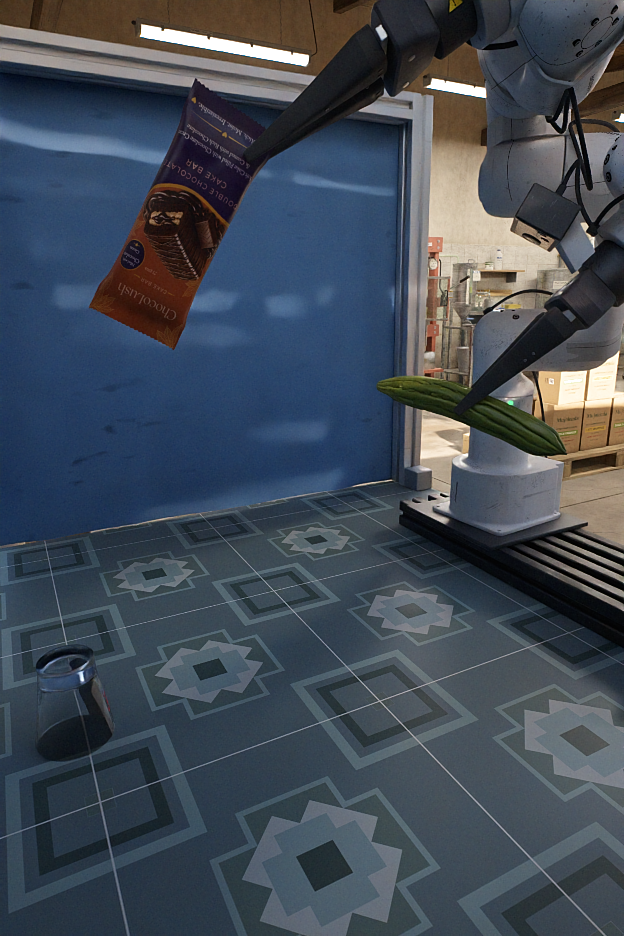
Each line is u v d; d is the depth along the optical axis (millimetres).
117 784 453
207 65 820
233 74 839
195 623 675
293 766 468
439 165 6568
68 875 382
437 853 394
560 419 3523
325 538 906
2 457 864
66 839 408
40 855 396
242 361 988
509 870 382
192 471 998
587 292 512
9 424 856
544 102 518
